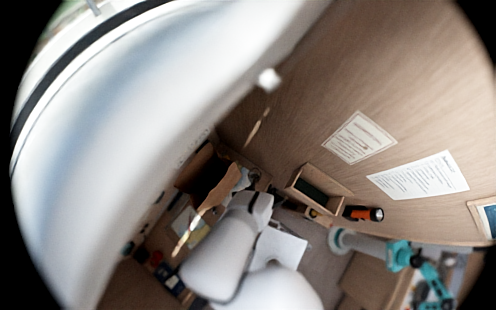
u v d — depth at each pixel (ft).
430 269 1.114
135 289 1.276
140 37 0.327
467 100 0.171
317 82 0.653
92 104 0.186
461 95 0.185
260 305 0.308
